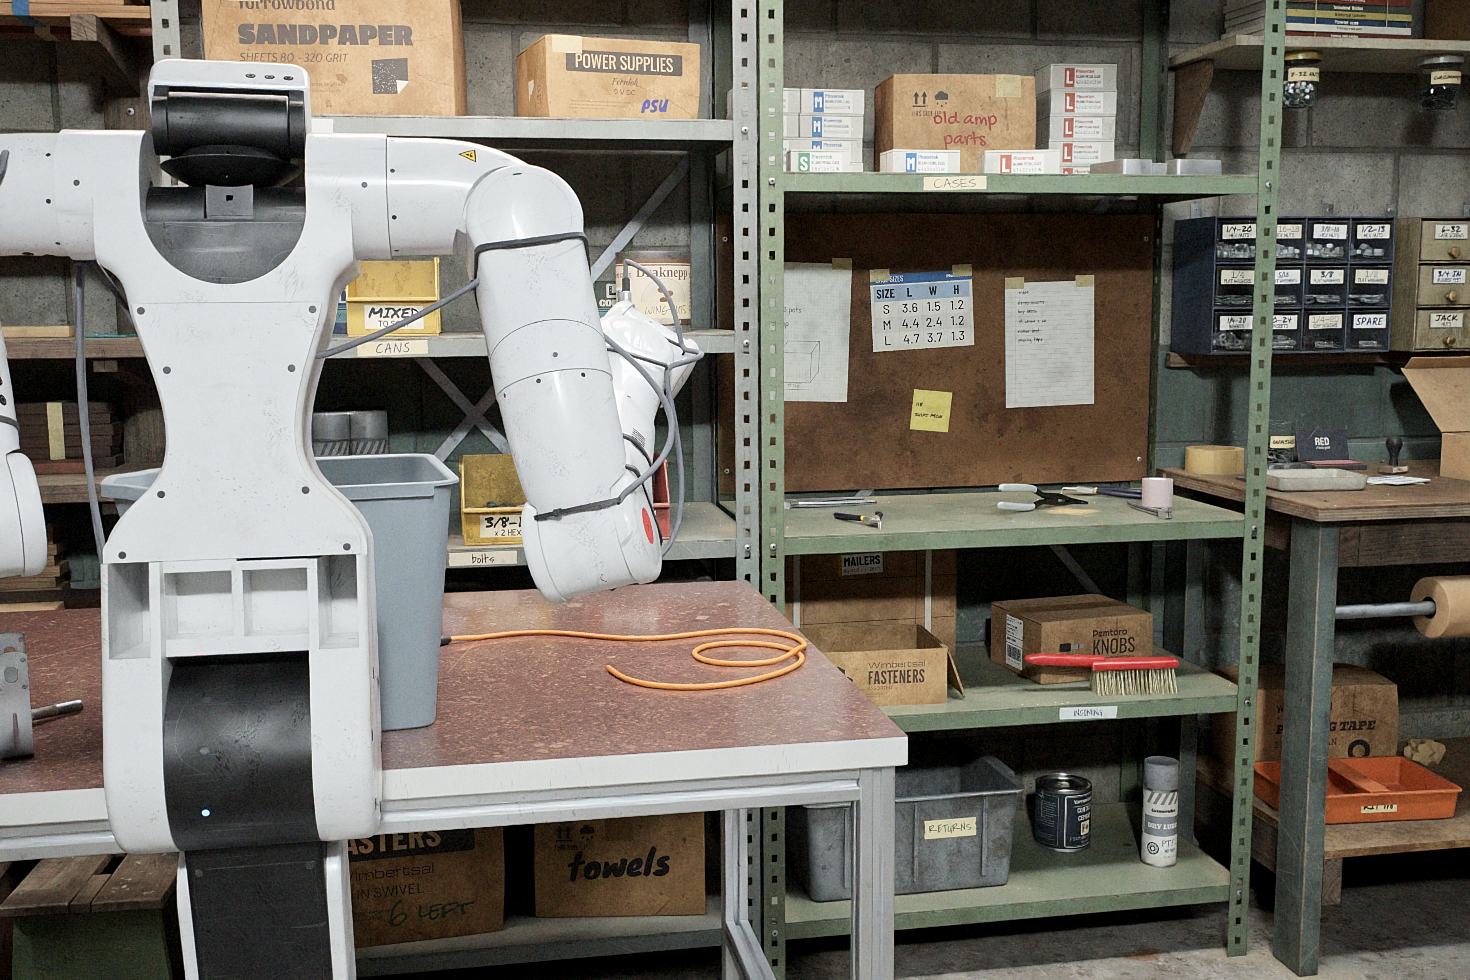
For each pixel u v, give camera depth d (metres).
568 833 2.526
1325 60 2.842
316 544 1.144
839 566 2.828
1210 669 3.122
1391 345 2.985
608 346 1.348
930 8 2.826
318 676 1.124
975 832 2.630
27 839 1.360
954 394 2.917
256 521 1.135
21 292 2.598
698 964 2.673
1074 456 2.981
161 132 1.143
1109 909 2.632
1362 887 2.997
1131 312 2.963
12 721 1.420
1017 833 2.932
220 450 1.130
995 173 2.414
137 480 1.583
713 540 2.409
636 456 1.216
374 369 2.727
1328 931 2.791
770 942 2.518
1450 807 2.722
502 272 1.139
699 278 2.801
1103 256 2.936
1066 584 3.037
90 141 1.122
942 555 2.872
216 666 1.152
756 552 2.422
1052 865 2.765
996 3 2.849
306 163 1.141
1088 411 2.974
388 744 1.474
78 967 2.347
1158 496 2.657
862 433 2.893
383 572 1.489
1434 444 3.149
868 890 1.513
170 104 1.142
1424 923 2.823
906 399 2.901
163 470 1.127
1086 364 2.959
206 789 1.106
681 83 2.370
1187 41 2.929
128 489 1.469
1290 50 2.723
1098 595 2.911
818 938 2.778
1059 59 2.887
